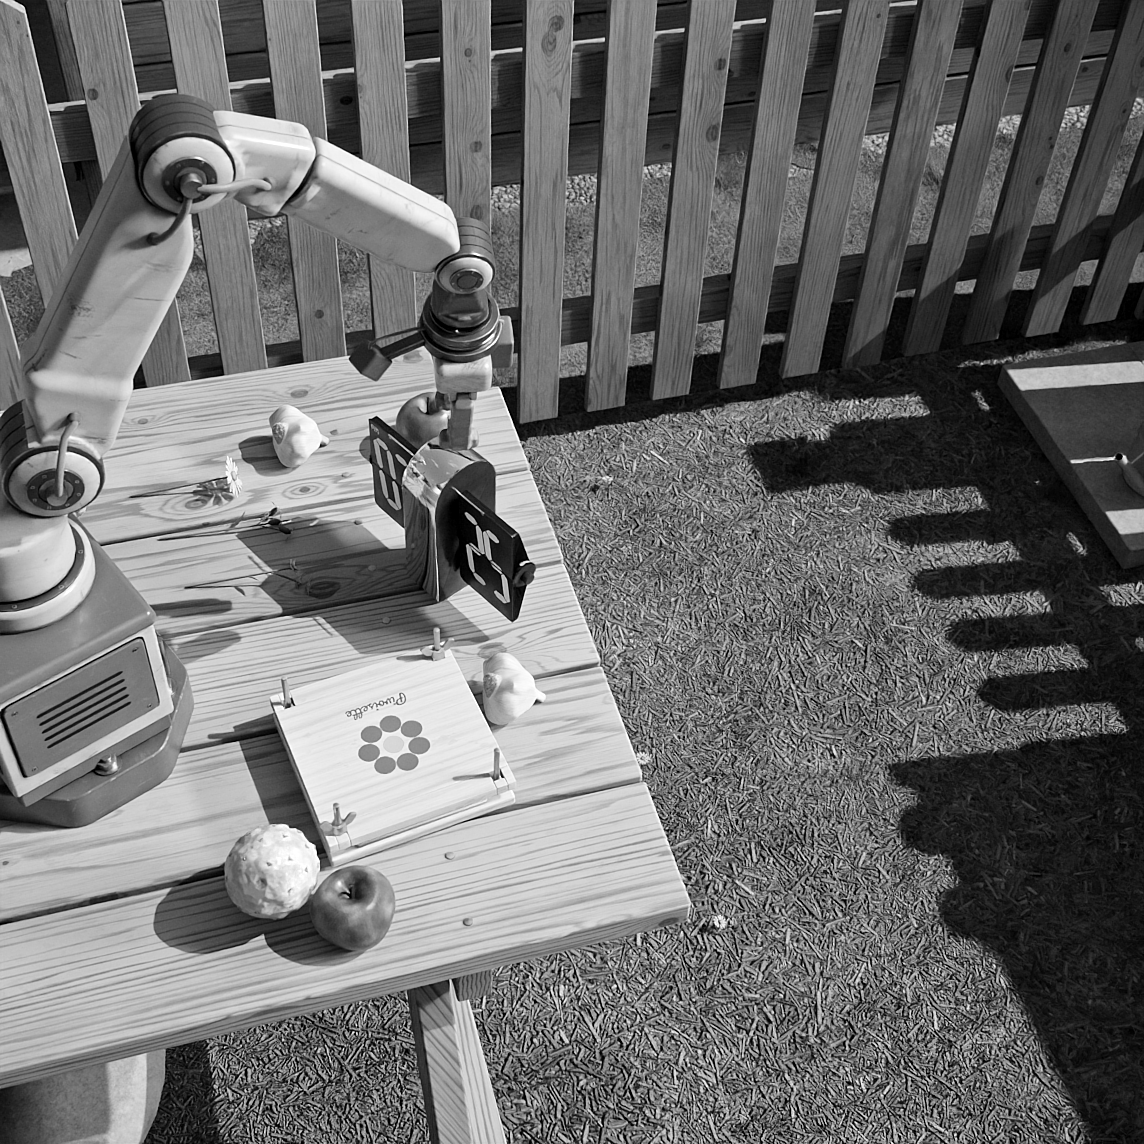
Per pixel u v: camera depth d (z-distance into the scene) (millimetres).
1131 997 2198
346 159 1197
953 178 2704
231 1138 2021
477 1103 1651
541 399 2808
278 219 3295
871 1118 2064
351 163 1199
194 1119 2037
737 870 2308
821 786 2410
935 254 2821
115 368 1242
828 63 2485
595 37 3204
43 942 1409
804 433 2922
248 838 1391
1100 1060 2135
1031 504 2823
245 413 2270
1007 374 2986
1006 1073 2118
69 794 1457
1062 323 3161
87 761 1458
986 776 2433
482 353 1363
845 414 2960
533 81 2338
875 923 2259
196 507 1763
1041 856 2343
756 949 2223
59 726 1393
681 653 2563
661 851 1494
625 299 2694
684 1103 2075
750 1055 2122
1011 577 2706
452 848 1488
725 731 2471
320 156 1176
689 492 2811
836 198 2663
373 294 2538
